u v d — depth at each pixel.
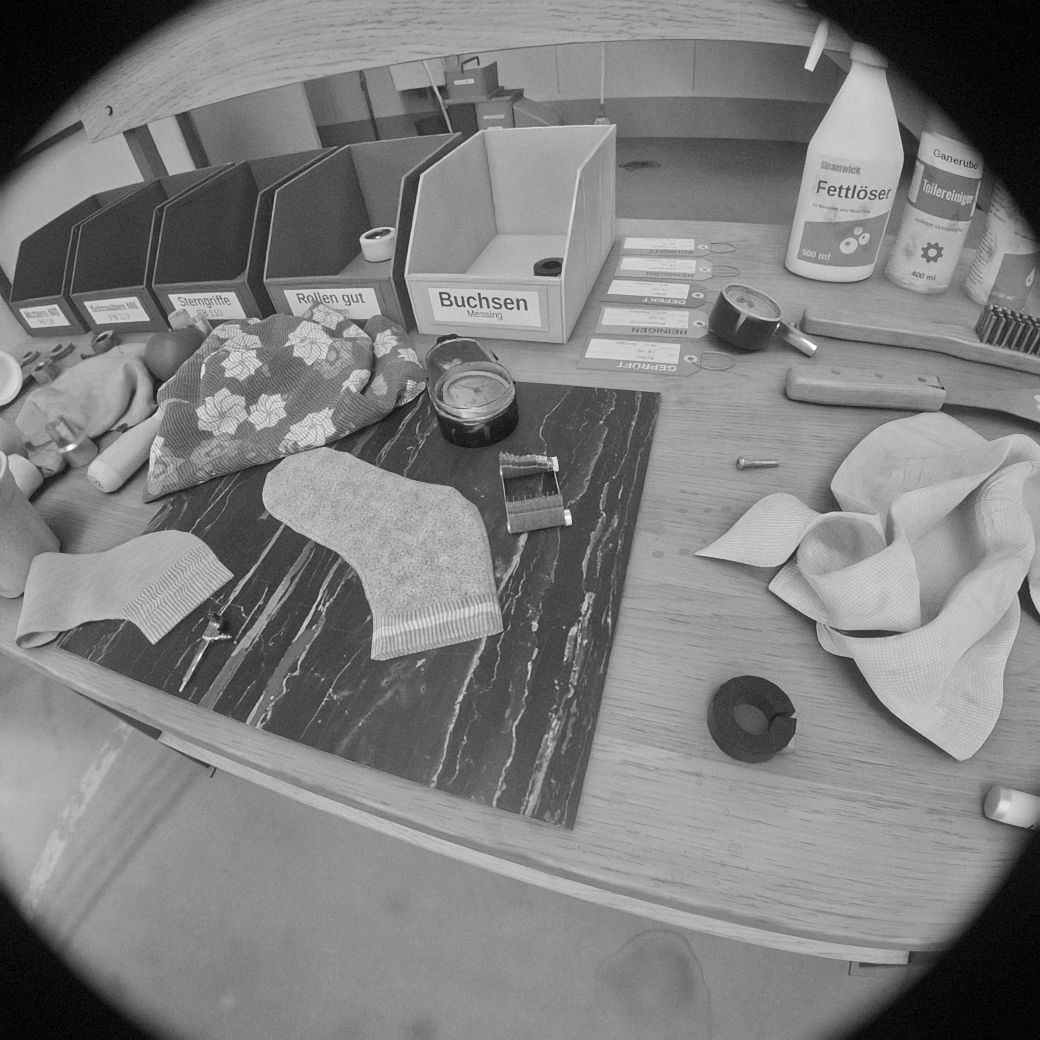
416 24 0.497
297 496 0.374
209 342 0.489
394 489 0.366
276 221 0.515
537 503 0.322
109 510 0.414
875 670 0.228
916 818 0.209
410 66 3.518
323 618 0.316
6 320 1.586
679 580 0.305
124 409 0.495
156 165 0.738
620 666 0.276
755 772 0.234
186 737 0.293
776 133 3.465
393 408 0.441
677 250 0.569
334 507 0.363
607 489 0.352
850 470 0.318
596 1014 0.785
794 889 0.202
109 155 1.784
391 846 1.000
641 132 3.758
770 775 0.232
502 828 0.234
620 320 0.488
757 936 0.676
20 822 1.083
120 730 1.222
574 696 0.266
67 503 0.430
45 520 0.420
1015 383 0.375
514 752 0.252
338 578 0.334
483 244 0.612
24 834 1.064
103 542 0.391
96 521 0.408
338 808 0.869
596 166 0.465
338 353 0.453
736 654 0.272
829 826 0.215
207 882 0.984
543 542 0.331
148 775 1.142
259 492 0.396
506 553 0.329
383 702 0.277
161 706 0.294
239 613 0.326
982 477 0.255
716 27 0.428
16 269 0.657
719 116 3.506
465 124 3.276
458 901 0.925
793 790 0.227
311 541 0.357
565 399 0.419
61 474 0.459
